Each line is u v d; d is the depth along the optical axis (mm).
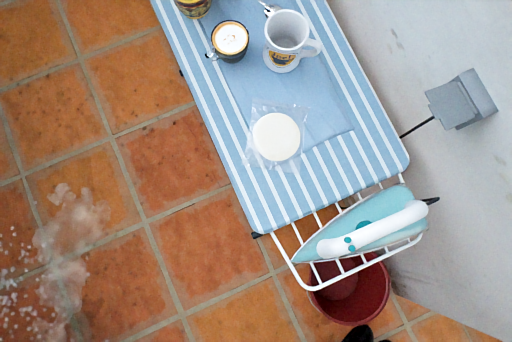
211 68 877
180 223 1677
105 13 1856
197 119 1765
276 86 869
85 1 1867
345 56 886
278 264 1651
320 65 879
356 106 864
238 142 846
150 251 1654
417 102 862
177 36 890
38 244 1654
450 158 832
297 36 827
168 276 1637
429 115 839
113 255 1649
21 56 1811
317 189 829
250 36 891
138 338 1590
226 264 1648
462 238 923
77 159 1723
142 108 1771
